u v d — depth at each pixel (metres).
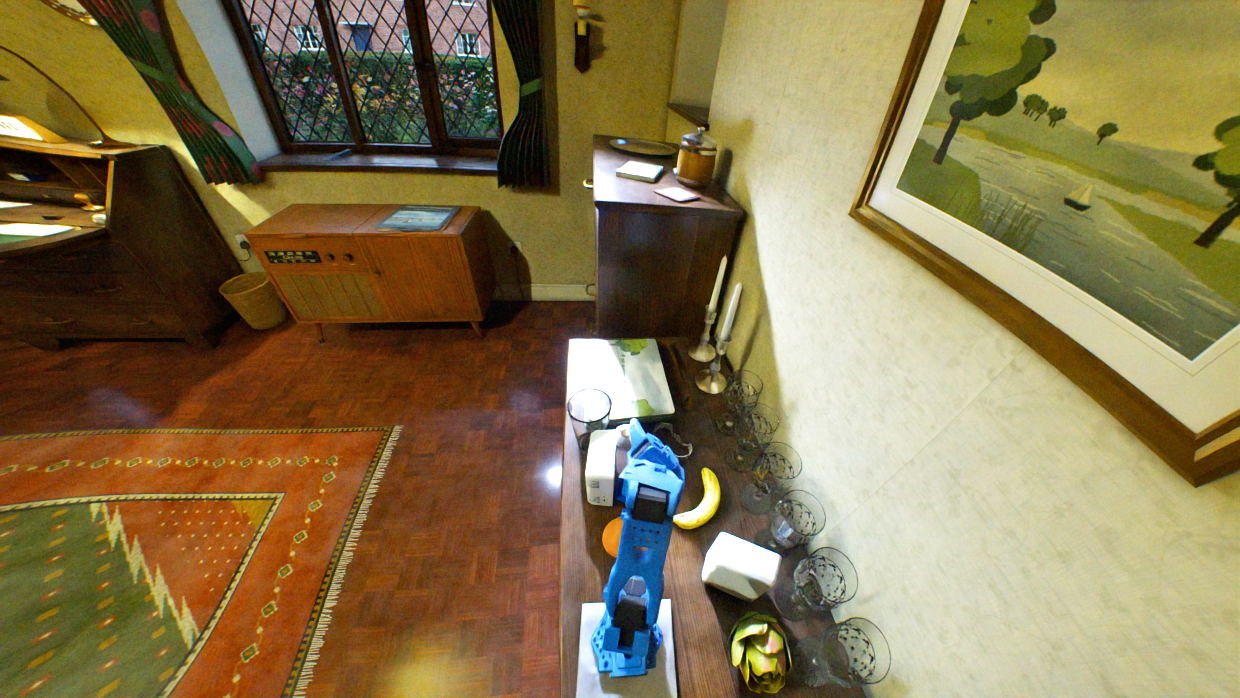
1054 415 0.291
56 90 1.174
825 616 0.564
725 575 0.523
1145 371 0.221
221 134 1.341
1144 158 0.210
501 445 1.564
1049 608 0.277
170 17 1.120
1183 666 0.189
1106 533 0.242
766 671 0.426
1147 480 0.219
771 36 0.775
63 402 1.231
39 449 1.080
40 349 1.400
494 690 0.908
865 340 0.540
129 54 1.097
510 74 1.604
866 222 0.509
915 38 0.386
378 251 1.578
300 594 0.964
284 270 1.514
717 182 1.164
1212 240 0.180
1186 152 0.187
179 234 1.444
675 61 1.686
